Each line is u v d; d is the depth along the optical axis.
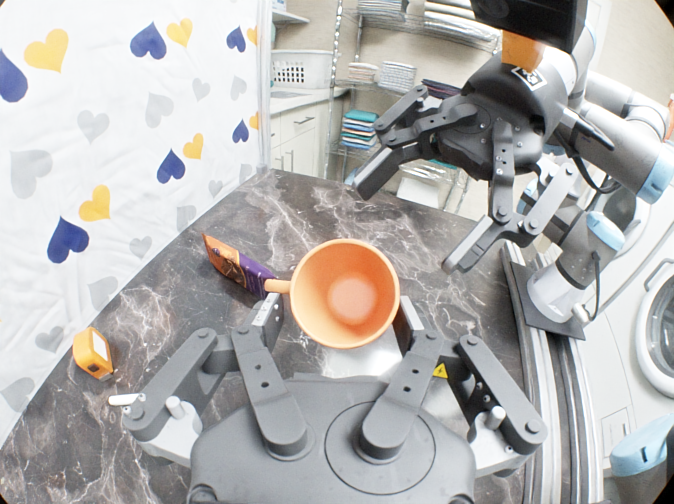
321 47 1.398
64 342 0.265
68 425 0.186
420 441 0.054
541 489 0.157
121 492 0.152
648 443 0.059
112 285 0.367
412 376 0.073
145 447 0.051
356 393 0.074
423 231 0.609
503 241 0.617
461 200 1.311
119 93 0.266
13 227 0.164
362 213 0.644
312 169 1.538
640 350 0.409
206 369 0.098
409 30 1.137
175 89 0.371
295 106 1.008
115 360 0.287
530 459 0.209
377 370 0.340
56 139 0.197
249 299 0.416
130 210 0.375
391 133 0.161
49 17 0.098
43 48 0.116
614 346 0.570
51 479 0.115
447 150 0.147
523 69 0.103
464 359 0.089
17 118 0.128
